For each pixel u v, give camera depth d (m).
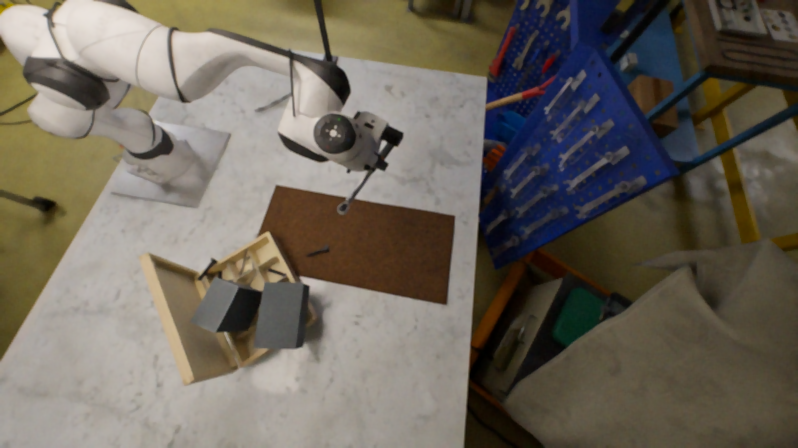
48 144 2.127
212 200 1.031
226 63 0.511
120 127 0.819
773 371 0.570
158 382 0.824
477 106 1.205
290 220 1.004
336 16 2.677
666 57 2.301
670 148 1.984
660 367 0.763
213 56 0.493
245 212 1.017
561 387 1.026
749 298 0.604
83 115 0.731
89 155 2.098
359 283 0.929
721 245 1.923
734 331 0.579
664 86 2.032
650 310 0.758
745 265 0.697
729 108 2.351
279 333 0.757
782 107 2.363
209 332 0.780
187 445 0.772
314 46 2.532
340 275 0.938
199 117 1.162
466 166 1.099
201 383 0.824
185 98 0.513
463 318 0.899
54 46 0.474
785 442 0.584
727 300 0.646
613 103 0.690
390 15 2.693
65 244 1.857
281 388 0.823
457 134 1.152
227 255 0.898
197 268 0.943
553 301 1.246
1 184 2.003
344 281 0.931
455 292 0.928
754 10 1.445
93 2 0.449
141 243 0.970
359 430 0.790
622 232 1.946
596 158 0.764
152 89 0.490
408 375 0.840
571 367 0.991
